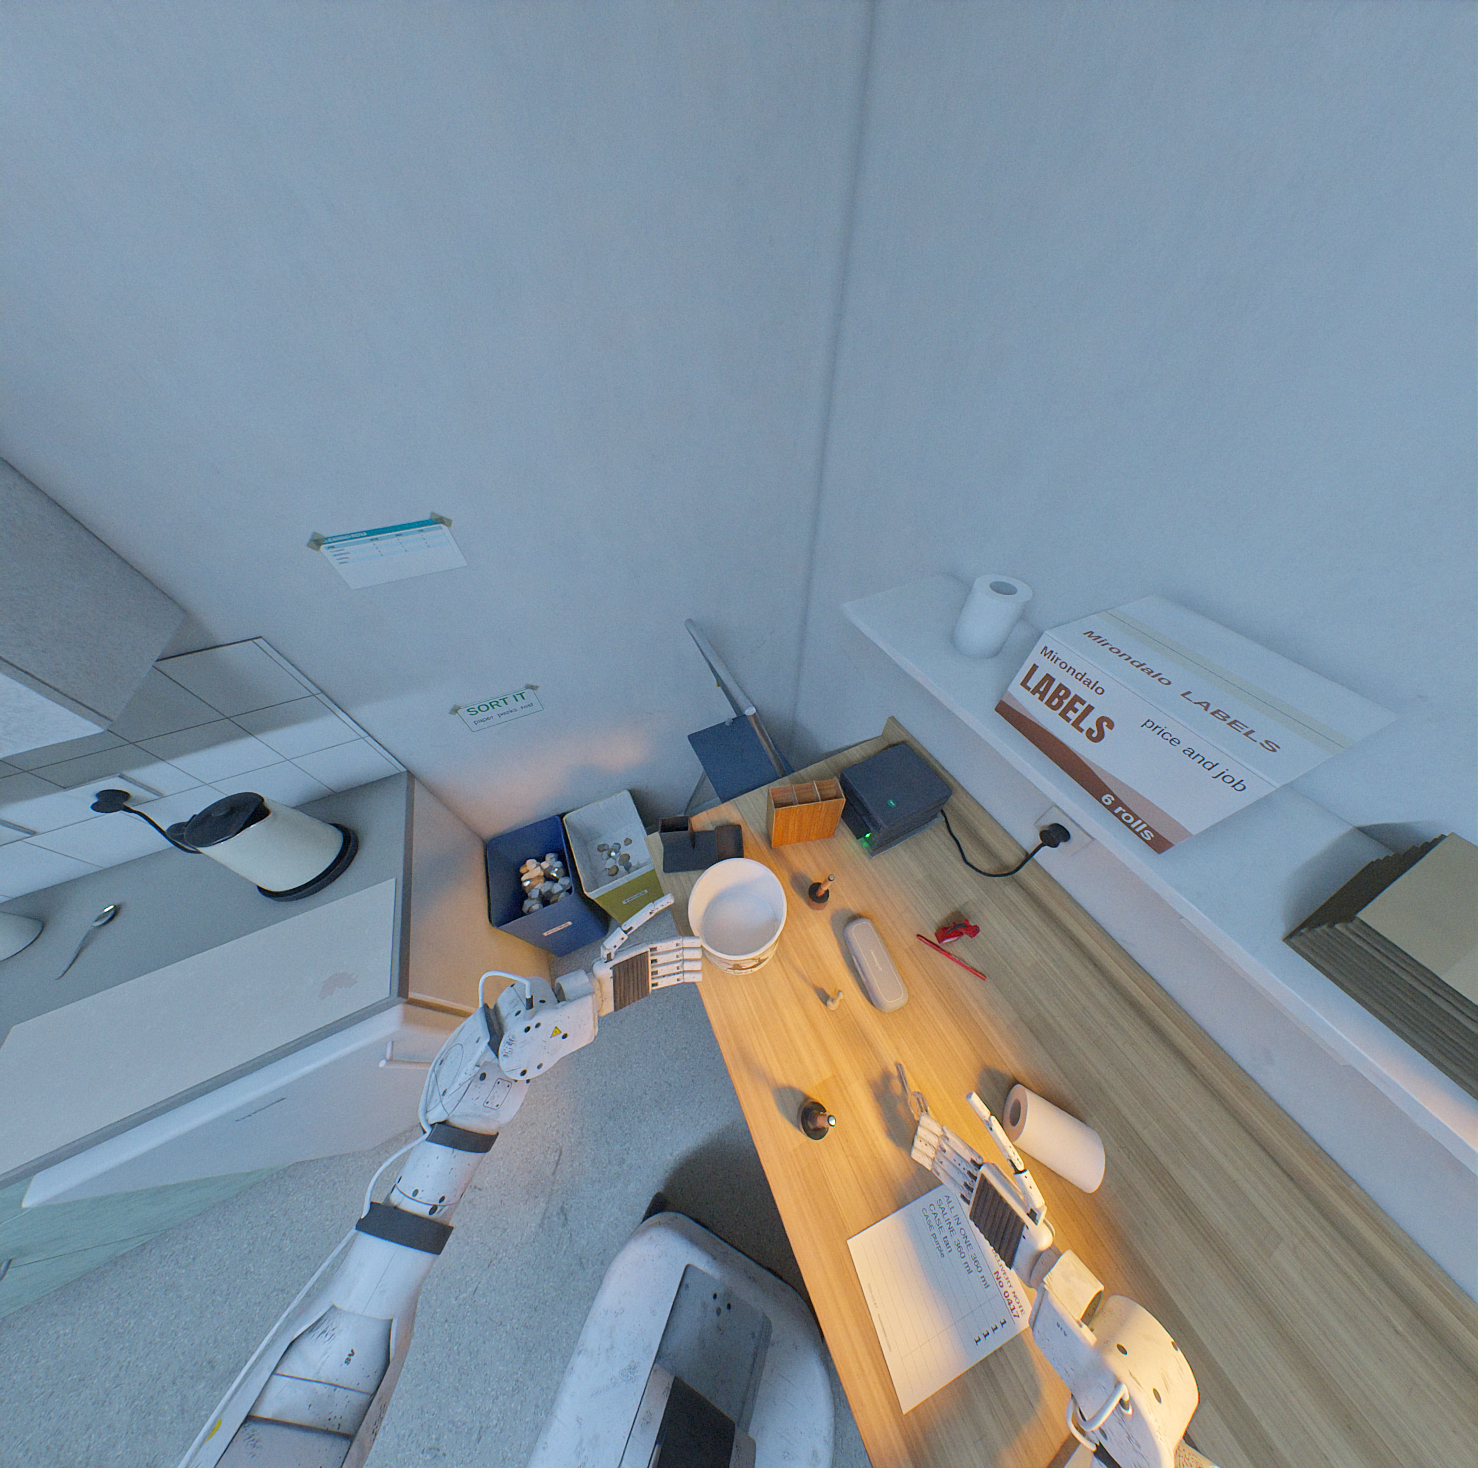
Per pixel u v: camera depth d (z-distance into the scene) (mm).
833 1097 715
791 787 919
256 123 484
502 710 1157
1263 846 463
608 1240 1174
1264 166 387
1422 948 333
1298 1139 624
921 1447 506
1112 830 476
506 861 1521
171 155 475
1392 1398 526
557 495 869
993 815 977
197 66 451
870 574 1068
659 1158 1279
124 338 538
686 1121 1333
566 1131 1319
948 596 795
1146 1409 392
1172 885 435
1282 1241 609
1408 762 431
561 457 828
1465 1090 328
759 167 683
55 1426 992
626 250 680
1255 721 399
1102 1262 597
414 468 744
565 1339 1068
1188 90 409
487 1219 1201
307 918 889
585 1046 1460
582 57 547
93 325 523
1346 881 437
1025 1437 510
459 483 786
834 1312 571
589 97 570
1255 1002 630
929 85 596
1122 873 746
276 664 844
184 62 447
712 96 614
